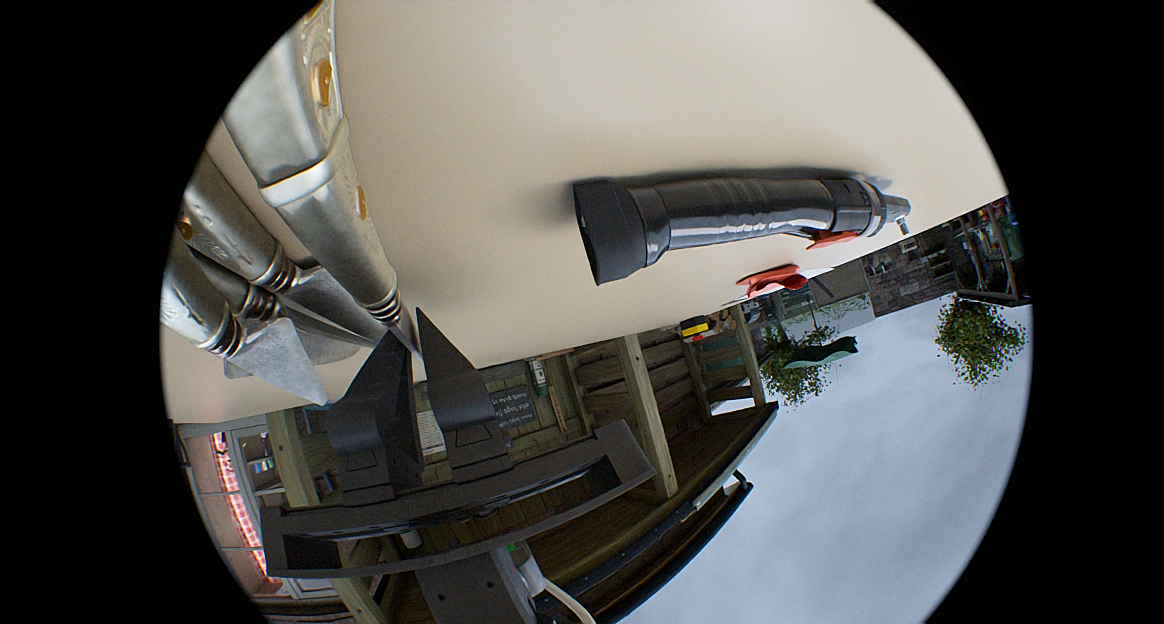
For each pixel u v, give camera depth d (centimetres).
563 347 62.7
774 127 6.0
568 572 61.5
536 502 117.6
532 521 116.7
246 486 36.3
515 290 16.5
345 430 5.3
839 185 7.9
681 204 7.7
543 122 5.1
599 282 8.9
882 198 7.7
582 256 14.4
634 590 116.8
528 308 21.6
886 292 366.9
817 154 7.3
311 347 9.4
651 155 7.3
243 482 35.6
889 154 6.2
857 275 234.4
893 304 354.9
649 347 188.5
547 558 79.2
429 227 7.5
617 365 110.9
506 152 5.7
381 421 6.3
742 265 26.8
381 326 12.1
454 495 6.1
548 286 17.7
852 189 7.8
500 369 114.4
